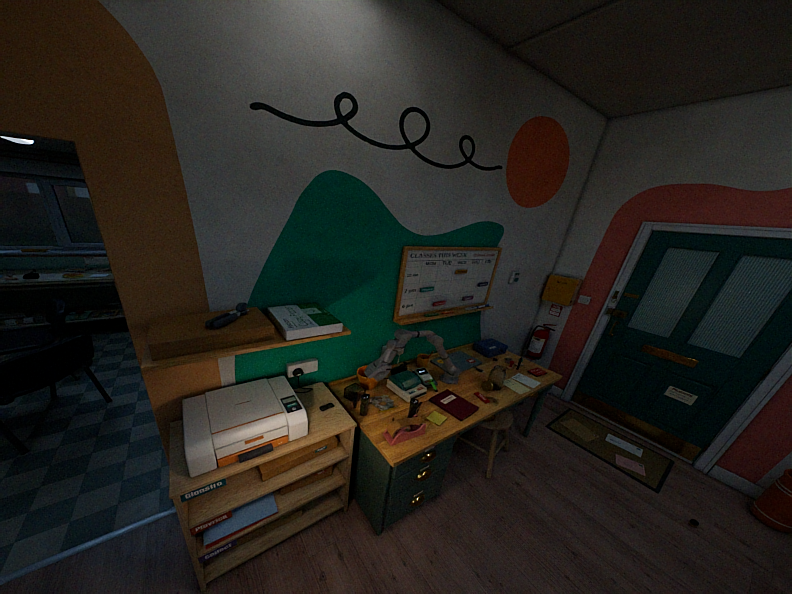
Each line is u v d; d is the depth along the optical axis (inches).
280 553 51.63
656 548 57.70
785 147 60.46
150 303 39.40
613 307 89.40
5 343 85.30
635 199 81.35
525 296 98.88
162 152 34.03
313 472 49.11
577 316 98.20
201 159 36.27
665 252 78.12
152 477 63.69
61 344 67.58
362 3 39.10
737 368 70.56
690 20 43.88
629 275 84.99
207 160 36.64
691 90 64.06
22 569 46.51
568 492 68.49
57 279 108.46
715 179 68.87
